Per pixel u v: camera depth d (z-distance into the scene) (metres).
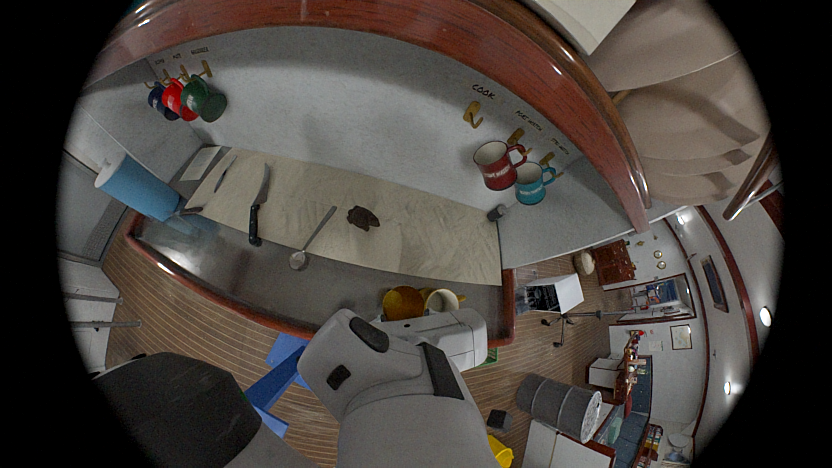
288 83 0.206
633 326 1.449
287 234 0.324
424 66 0.197
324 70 0.197
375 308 0.327
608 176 0.085
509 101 0.227
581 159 0.278
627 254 1.891
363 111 0.283
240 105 0.220
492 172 0.303
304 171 0.410
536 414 0.698
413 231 0.446
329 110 0.277
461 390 0.061
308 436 0.436
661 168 0.067
